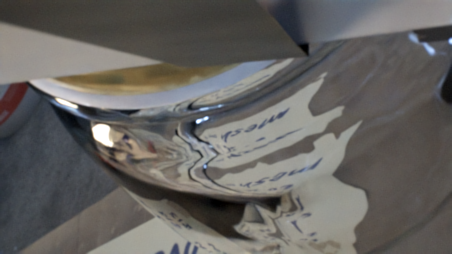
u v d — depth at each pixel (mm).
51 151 2357
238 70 137
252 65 137
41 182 2324
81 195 2162
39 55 96
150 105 141
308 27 92
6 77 105
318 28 93
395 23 92
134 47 71
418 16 90
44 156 2372
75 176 2219
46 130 2426
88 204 2124
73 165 2249
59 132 2371
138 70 137
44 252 432
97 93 144
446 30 137
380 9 87
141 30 59
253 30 65
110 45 67
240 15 55
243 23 60
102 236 404
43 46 93
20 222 2311
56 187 2260
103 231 405
